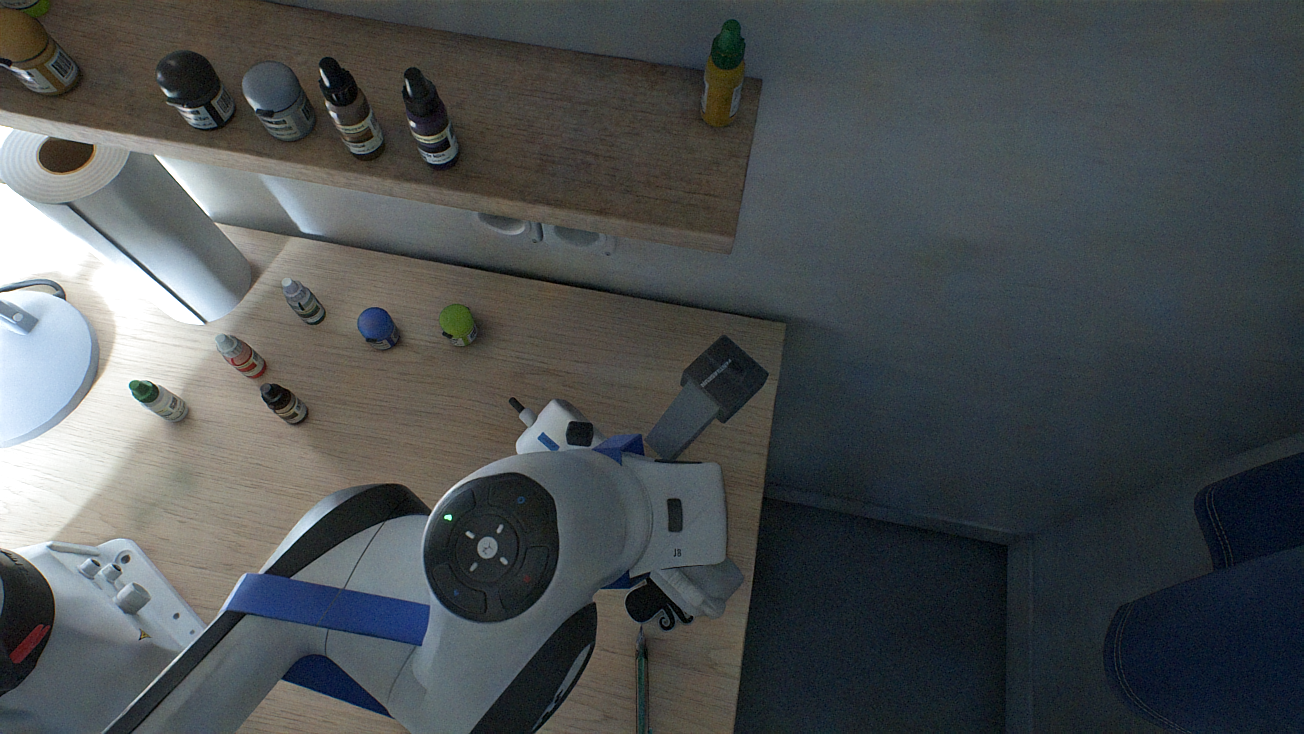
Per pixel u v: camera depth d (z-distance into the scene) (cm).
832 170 63.5
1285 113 51.3
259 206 88.4
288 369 84.9
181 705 38.9
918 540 152.8
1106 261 67.6
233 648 41.3
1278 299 68.3
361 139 51.4
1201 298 69.9
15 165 67.5
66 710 65.6
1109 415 94.3
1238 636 71.7
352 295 88.1
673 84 55.7
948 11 48.4
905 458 121.5
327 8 58.4
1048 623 133.5
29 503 79.9
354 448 81.5
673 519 50.7
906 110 56.2
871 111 57.0
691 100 55.2
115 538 78.5
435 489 79.9
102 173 67.2
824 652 145.5
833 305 83.1
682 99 55.2
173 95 51.1
